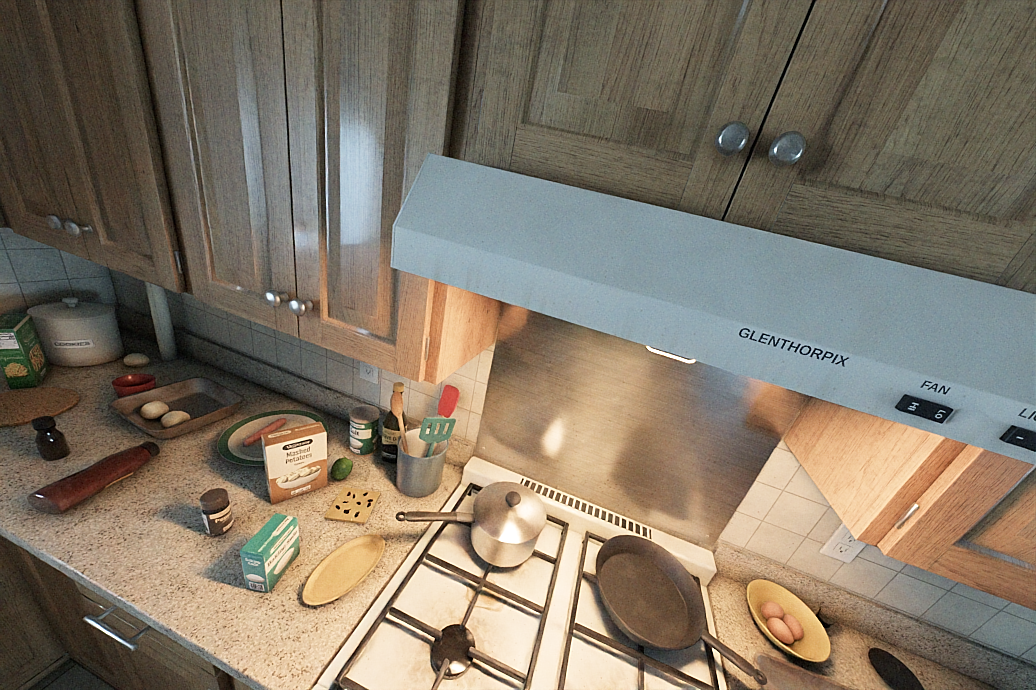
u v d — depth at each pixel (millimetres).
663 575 880
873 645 876
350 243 598
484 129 476
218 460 928
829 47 357
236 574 695
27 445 842
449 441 1086
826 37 355
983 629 822
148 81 627
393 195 551
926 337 314
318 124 543
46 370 1066
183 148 630
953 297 320
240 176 616
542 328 882
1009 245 368
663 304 349
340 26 485
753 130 395
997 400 298
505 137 471
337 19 485
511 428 1012
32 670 1009
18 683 988
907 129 361
